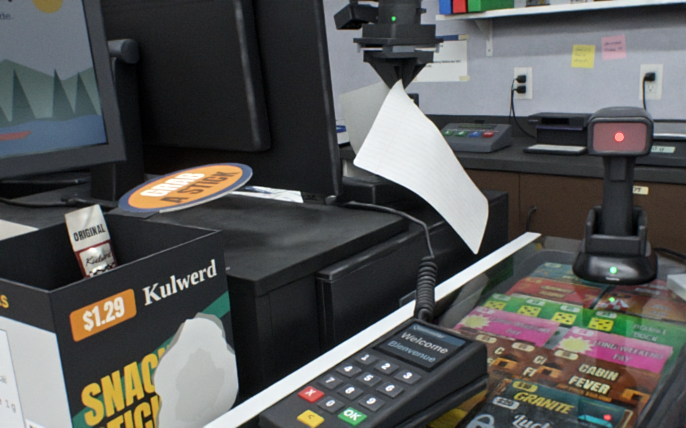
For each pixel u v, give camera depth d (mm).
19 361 500
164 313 539
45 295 457
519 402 591
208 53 847
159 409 545
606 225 796
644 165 1899
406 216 805
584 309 800
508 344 714
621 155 732
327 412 490
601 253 788
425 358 535
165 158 1016
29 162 744
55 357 469
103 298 490
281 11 792
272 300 650
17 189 1393
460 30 2598
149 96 947
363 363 541
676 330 734
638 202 1897
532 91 2476
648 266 764
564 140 2206
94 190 965
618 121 724
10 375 513
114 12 938
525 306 823
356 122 994
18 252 611
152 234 635
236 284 640
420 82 2760
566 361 670
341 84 3012
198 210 908
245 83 824
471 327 774
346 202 911
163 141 958
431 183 845
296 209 881
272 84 836
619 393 613
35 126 744
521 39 2458
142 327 522
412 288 813
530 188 2088
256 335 642
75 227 622
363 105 977
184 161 990
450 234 872
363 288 733
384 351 555
